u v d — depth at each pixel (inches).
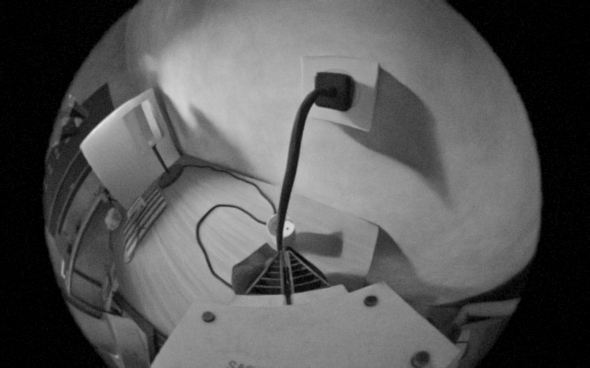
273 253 9.30
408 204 7.52
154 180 17.07
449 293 10.26
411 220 8.13
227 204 12.19
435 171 4.93
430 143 4.29
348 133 6.90
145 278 6.70
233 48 4.88
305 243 9.84
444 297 12.02
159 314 4.87
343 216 11.06
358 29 2.26
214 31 3.61
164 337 3.35
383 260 13.92
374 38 2.30
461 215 4.69
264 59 5.26
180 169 16.82
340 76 3.26
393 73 3.21
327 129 7.39
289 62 5.04
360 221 10.64
